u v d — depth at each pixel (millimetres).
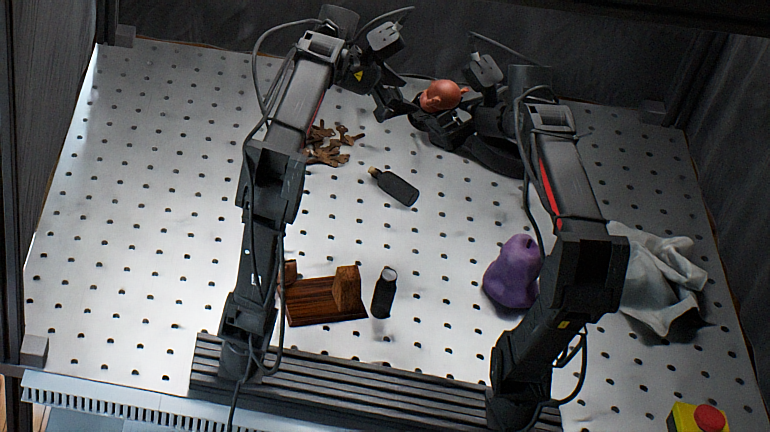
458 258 2122
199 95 2431
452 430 1827
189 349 1949
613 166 2319
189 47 2549
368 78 1875
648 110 2396
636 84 2409
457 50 2434
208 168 2269
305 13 2453
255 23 2495
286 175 1624
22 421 2029
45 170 2184
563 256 1538
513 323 2019
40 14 1910
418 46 2456
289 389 1870
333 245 2133
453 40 2421
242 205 1696
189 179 2245
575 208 1584
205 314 2004
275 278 1714
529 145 1677
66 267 2071
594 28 2352
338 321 2003
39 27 1914
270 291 1736
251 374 1868
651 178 2299
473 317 2024
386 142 2344
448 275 2092
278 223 1660
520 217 2205
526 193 1679
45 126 2120
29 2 1792
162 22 2532
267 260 1723
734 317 2054
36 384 1892
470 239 2167
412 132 2370
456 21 2392
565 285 1559
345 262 2104
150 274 2066
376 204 2215
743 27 1278
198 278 2063
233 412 1823
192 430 1883
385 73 1956
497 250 2141
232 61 2518
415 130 2374
